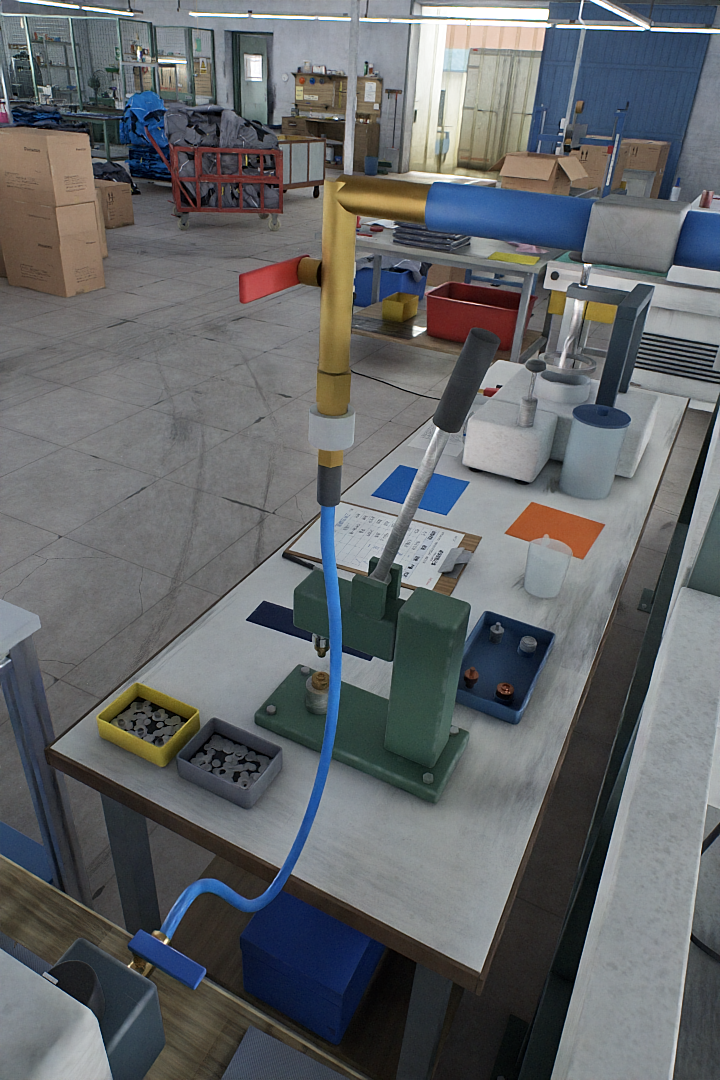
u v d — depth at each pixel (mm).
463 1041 1374
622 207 300
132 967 451
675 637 693
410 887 821
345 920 808
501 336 4179
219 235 7796
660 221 296
